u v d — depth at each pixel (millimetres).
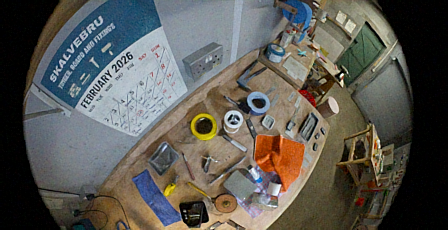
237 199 406
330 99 1248
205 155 489
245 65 665
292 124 521
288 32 648
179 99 465
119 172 380
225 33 362
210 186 434
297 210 949
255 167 461
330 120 1457
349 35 839
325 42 1560
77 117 129
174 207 387
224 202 384
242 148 483
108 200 341
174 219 356
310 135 493
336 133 1351
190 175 453
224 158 483
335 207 774
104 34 98
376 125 944
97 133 212
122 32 128
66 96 80
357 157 844
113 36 118
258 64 700
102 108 193
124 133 320
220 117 557
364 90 1156
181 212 356
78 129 140
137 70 226
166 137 520
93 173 238
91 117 170
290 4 320
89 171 214
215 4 228
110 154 301
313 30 1646
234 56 533
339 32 1050
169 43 246
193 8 202
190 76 378
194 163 475
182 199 406
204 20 258
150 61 239
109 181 336
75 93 102
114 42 129
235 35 407
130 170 445
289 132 516
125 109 267
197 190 415
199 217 282
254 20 398
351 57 1207
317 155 458
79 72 92
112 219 280
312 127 520
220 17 283
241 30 405
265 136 510
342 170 1058
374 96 858
